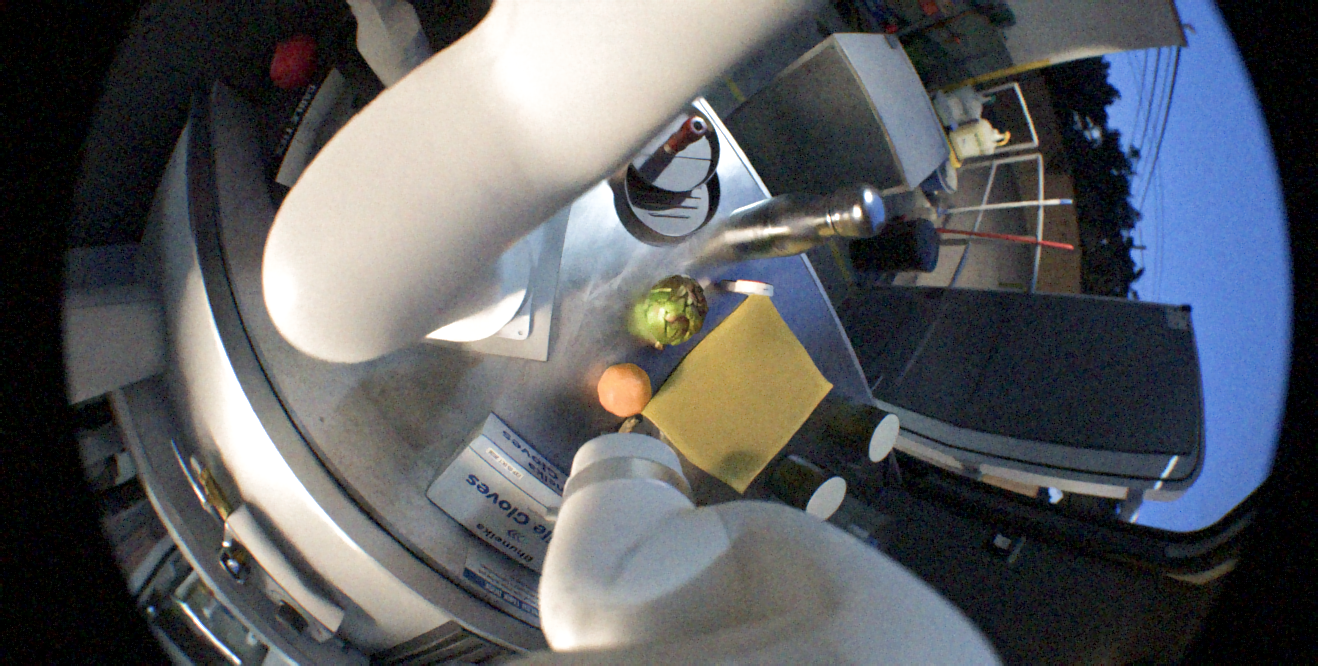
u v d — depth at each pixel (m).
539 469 0.312
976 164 1.941
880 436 0.431
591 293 0.365
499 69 0.065
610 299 0.373
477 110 0.067
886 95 0.689
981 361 0.804
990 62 1.225
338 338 0.066
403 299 0.078
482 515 0.270
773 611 0.071
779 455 0.479
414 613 0.161
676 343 0.361
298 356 0.178
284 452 0.111
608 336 0.375
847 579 0.053
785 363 0.461
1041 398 0.512
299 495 0.121
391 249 0.067
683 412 0.410
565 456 0.365
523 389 0.344
